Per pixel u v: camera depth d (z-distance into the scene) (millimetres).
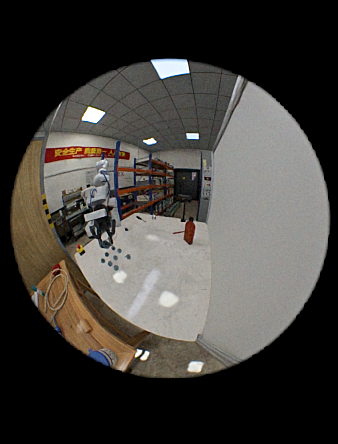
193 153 4291
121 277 324
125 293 242
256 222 123
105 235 656
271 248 56
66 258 275
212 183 738
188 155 4468
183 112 889
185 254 526
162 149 4561
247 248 142
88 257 363
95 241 546
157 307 204
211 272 371
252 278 77
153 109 729
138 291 271
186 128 1874
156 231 782
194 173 5138
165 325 117
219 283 224
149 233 748
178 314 171
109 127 953
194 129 1855
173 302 233
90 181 1854
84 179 1555
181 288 304
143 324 108
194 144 3408
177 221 982
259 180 97
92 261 349
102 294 181
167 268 424
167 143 3571
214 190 676
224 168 360
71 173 903
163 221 976
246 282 89
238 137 110
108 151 2017
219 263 311
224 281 195
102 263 369
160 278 360
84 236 1506
